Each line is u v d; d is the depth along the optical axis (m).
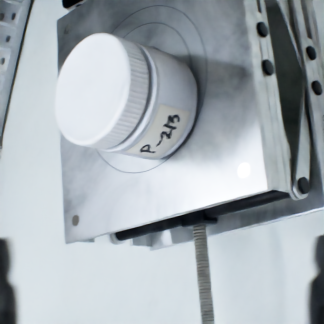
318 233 0.432
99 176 0.456
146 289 0.531
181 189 0.403
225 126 0.387
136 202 0.428
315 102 0.423
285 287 0.443
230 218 0.478
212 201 0.386
